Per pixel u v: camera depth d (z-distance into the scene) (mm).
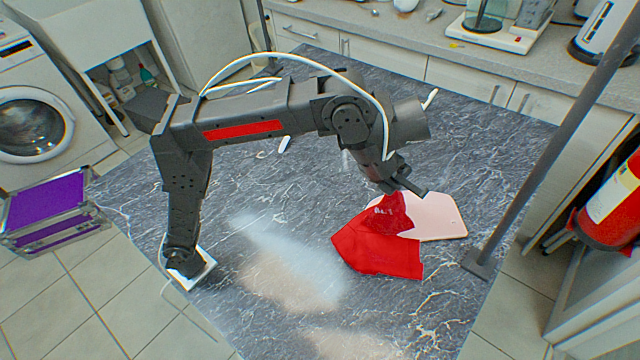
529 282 1461
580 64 979
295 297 699
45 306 1581
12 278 1697
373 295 688
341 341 635
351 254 725
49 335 1488
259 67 2006
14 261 1764
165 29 2286
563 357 1263
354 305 678
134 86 2824
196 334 1436
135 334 1458
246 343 647
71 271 1695
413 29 1208
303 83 414
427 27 1209
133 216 881
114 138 2388
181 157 431
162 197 916
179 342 1420
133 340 1442
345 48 1439
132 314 1519
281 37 1667
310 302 689
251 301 701
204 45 2439
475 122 1009
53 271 1704
